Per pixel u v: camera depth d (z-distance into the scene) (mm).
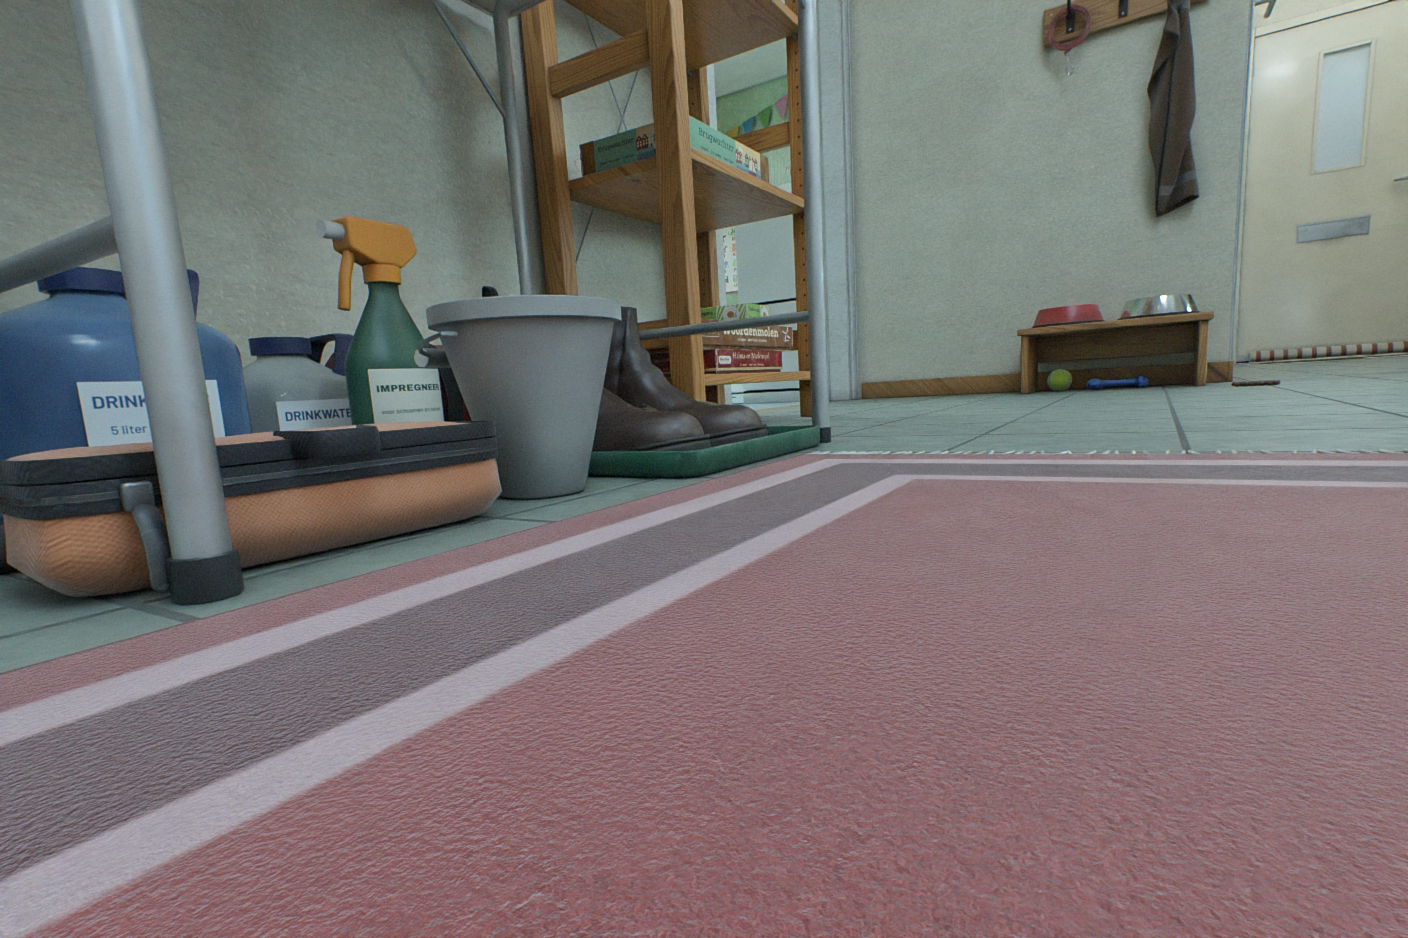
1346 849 108
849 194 2478
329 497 382
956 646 193
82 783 150
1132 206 2076
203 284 812
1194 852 108
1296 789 123
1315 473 429
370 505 400
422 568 322
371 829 126
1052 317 2033
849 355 2544
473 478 456
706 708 165
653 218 1456
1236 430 740
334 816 131
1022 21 2156
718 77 6290
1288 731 141
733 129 6649
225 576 309
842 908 101
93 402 533
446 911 105
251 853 122
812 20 823
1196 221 2004
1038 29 2137
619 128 1411
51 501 300
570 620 235
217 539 308
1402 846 108
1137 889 101
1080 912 98
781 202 1391
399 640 226
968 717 153
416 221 1040
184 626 256
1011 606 223
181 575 301
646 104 1501
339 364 773
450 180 1089
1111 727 146
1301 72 4579
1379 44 4386
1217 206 1975
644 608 243
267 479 356
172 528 301
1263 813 117
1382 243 4496
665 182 1081
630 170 1153
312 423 725
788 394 2747
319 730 166
